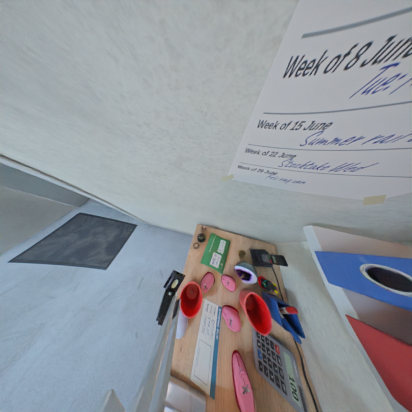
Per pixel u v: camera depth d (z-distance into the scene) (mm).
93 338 942
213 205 402
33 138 333
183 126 173
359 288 193
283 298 532
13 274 1118
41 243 1220
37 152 395
